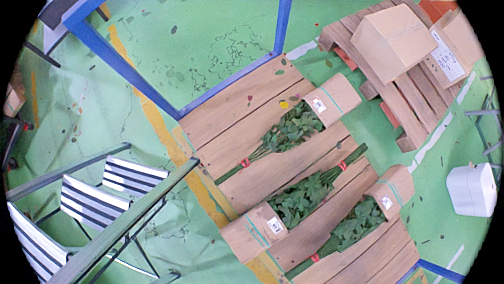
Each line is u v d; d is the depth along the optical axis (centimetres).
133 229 100.8
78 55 119.6
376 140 105.7
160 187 68.7
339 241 73.8
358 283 75.4
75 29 25.3
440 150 103.8
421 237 96.1
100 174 105.6
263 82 89.5
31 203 102.7
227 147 85.6
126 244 53.7
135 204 55.1
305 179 77.6
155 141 107.7
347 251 78.1
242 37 116.1
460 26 60.1
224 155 85.2
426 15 111.8
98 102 112.4
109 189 104.2
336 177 75.7
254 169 84.1
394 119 100.3
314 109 75.5
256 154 80.0
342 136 85.4
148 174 83.0
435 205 98.7
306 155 84.5
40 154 108.4
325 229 79.9
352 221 70.9
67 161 107.1
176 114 83.0
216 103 88.4
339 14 118.8
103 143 108.3
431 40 76.5
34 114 113.8
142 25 120.4
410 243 77.1
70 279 23.5
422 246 95.0
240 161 84.7
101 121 110.4
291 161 84.3
